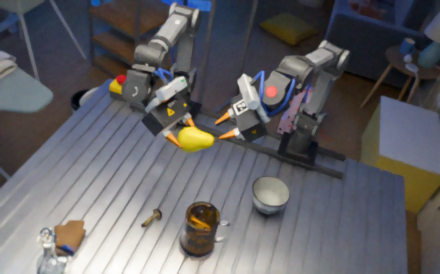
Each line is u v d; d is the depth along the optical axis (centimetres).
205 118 156.5
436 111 287.7
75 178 125.9
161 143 142.9
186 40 131.4
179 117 104.4
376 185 145.7
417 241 243.0
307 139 141.6
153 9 295.8
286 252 119.4
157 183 131.3
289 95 90.3
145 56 99.0
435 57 284.8
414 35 314.4
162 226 118.7
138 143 142.7
